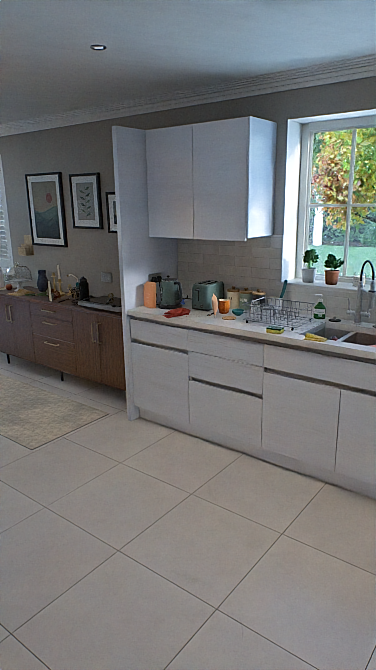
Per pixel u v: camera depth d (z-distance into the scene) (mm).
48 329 4556
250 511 2703
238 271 3650
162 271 3856
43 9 1995
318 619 2001
